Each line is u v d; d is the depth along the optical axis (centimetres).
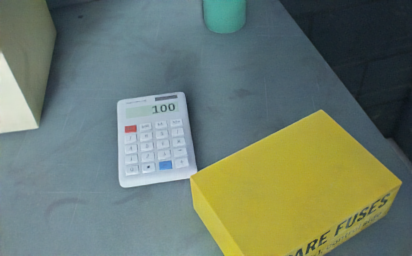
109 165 57.4
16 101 58.6
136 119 60.5
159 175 54.4
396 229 49.1
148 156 56.1
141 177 54.3
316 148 49.4
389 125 148.2
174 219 51.4
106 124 62.6
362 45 116.8
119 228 51.0
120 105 62.4
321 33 109.5
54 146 60.2
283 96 64.8
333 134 50.7
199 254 48.2
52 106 65.8
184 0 84.4
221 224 43.8
